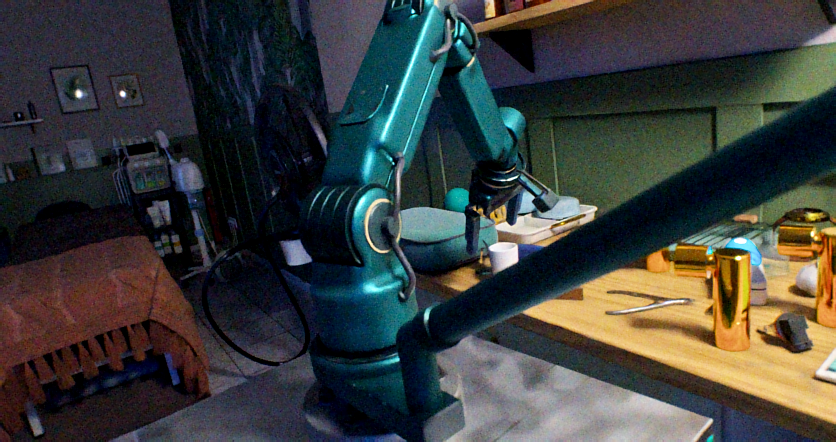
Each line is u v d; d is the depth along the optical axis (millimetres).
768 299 668
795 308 634
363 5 1834
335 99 2203
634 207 215
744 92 882
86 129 4521
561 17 1087
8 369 1807
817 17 779
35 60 4258
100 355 1956
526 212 1215
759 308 648
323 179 444
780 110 852
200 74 4397
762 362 534
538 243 1050
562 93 1204
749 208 189
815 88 796
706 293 713
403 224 1056
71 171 4386
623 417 456
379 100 447
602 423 453
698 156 987
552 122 1263
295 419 527
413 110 455
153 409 2162
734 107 902
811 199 848
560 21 1159
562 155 1265
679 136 1009
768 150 174
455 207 1251
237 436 511
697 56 941
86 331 1921
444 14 492
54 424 2146
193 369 2096
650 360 581
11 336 1793
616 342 620
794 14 802
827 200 829
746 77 873
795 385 489
